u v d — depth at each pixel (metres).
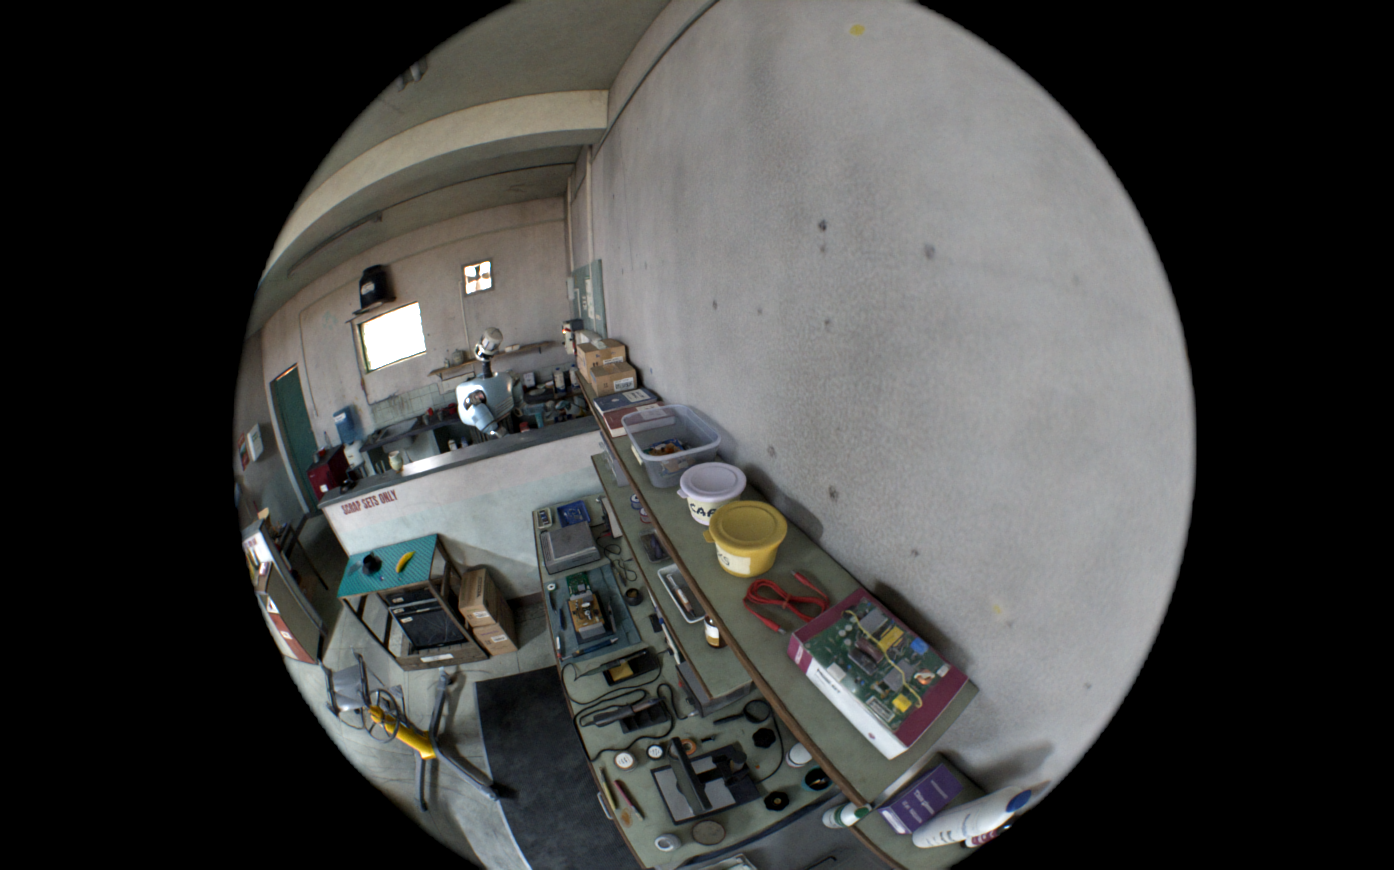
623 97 0.855
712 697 0.587
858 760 0.241
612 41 0.581
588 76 0.816
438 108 0.569
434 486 1.433
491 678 1.449
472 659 1.503
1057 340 0.178
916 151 0.225
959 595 0.317
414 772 0.640
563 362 3.671
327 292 1.729
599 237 1.542
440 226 2.315
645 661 1.016
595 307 1.846
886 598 0.434
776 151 0.395
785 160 0.388
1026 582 0.234
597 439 1.816
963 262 0.240
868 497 0.440
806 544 0.563
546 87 0.810
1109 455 0.146
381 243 1.974
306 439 2.155
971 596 0.301
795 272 0.457
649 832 0.477
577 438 1.758
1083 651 0.147
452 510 1.530
